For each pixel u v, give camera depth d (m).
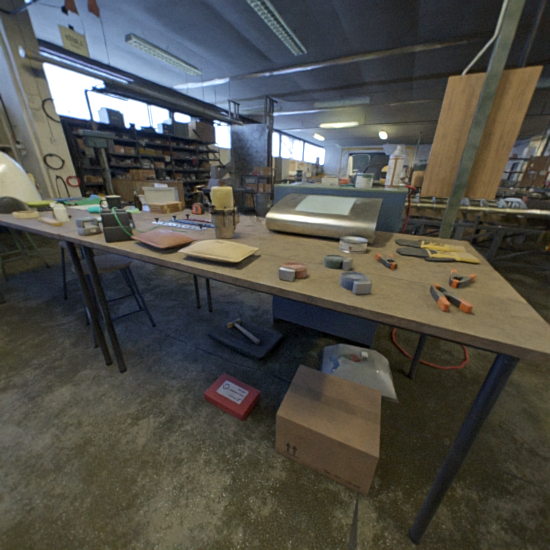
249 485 0.870
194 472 0.903
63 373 1.322
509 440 1.045
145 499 0.825
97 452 0.958
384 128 11.226
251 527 0.767
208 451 0.972
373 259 0.803
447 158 1.483
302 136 14.149
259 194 6.564
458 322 0.463
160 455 0.954
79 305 1.984
